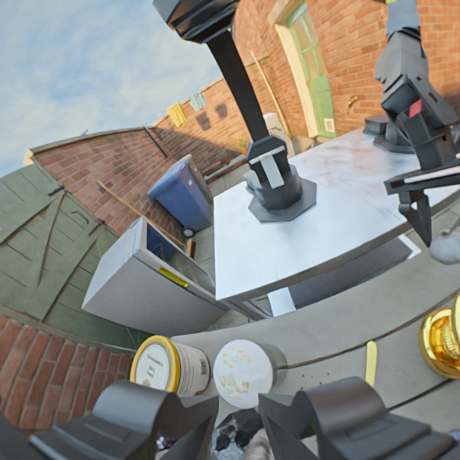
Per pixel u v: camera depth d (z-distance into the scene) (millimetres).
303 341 194
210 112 2532
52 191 670
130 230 842
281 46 1436
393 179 143
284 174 333
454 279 108
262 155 330
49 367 363
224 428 111
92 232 886
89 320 659
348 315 183
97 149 1159
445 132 70
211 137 2878
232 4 87
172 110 2098
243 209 467
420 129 86
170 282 683
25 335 340
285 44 1384
